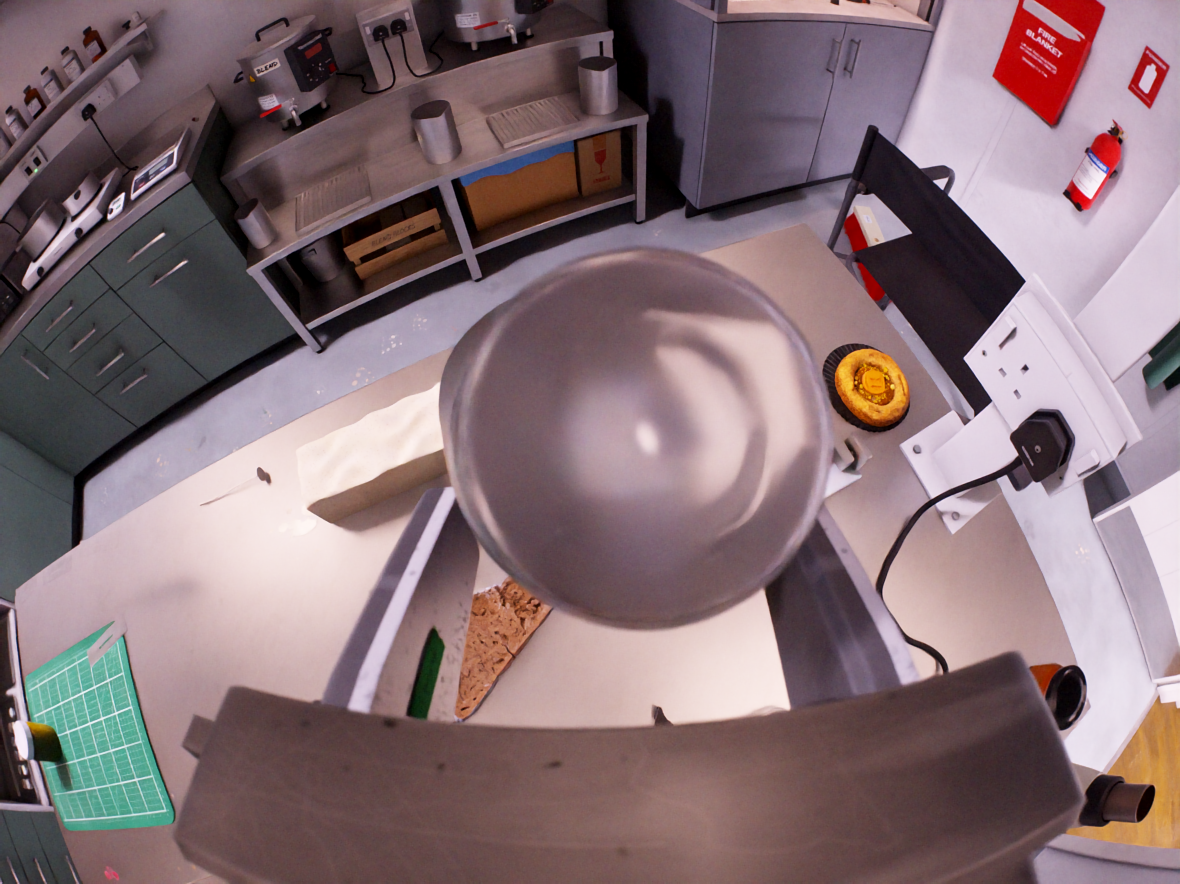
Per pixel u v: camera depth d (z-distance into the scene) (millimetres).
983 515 473
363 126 1318
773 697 417
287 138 1192
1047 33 772
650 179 2030
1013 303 289
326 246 1563
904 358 565
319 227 1304
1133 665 991
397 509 515
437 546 87
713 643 444
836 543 78
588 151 1597
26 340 888
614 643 450
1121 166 818
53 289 867
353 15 1201
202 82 1084
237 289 1361
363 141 1365
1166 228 149
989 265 739
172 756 377
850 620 62
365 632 66
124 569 484
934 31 1248
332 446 490
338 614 467
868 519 484
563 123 1432
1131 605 1078
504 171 1545
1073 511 1301
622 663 441
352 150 1373
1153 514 955
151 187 942
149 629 450
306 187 1396
